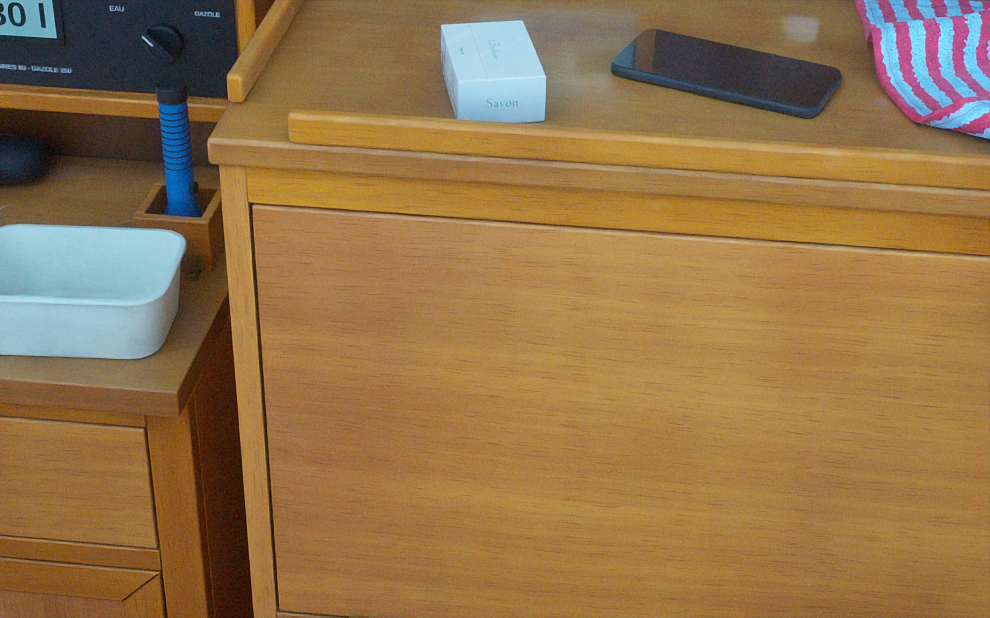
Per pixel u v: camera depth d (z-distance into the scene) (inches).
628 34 46.78
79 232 51.87
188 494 50.92
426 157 40.03
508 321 42.42
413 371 43.44
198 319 51.61
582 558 45.76
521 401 43.53
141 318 48.69
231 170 41.23
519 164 39.85
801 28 47.46
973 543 44.15
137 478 50.84
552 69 44.53
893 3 48.91
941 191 39.05
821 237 40.39
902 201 39.24
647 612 46.41
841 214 40.04
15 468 51.15
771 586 45.53
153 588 52.86
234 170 41.22
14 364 49.22
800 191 39.40
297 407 44.37
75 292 52.60
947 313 40.98
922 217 39.85
